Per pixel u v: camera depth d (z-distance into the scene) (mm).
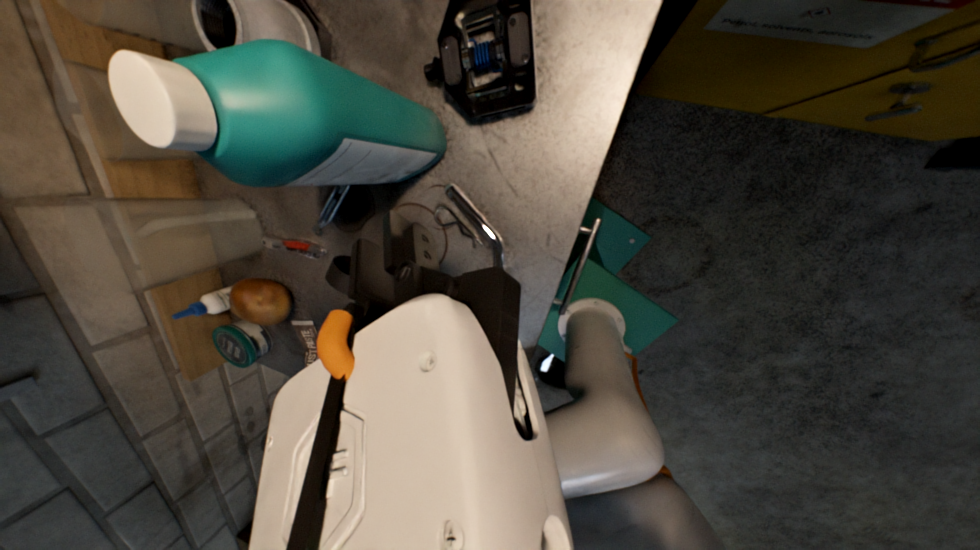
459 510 51
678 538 263
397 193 352
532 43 239
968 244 829
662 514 274
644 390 1321
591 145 272
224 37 261
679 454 1399
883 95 550
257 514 89
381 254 156
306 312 490
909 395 1017
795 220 924
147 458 532
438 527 52
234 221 456
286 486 82
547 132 279
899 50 417
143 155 382
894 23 368
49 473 414
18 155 314
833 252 926
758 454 1276
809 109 690
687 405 1286
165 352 506
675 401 1296
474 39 257
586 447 281
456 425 59
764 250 979
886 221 861
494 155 302
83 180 361
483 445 58
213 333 513
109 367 441
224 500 731
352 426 74
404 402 67
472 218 318
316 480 68
